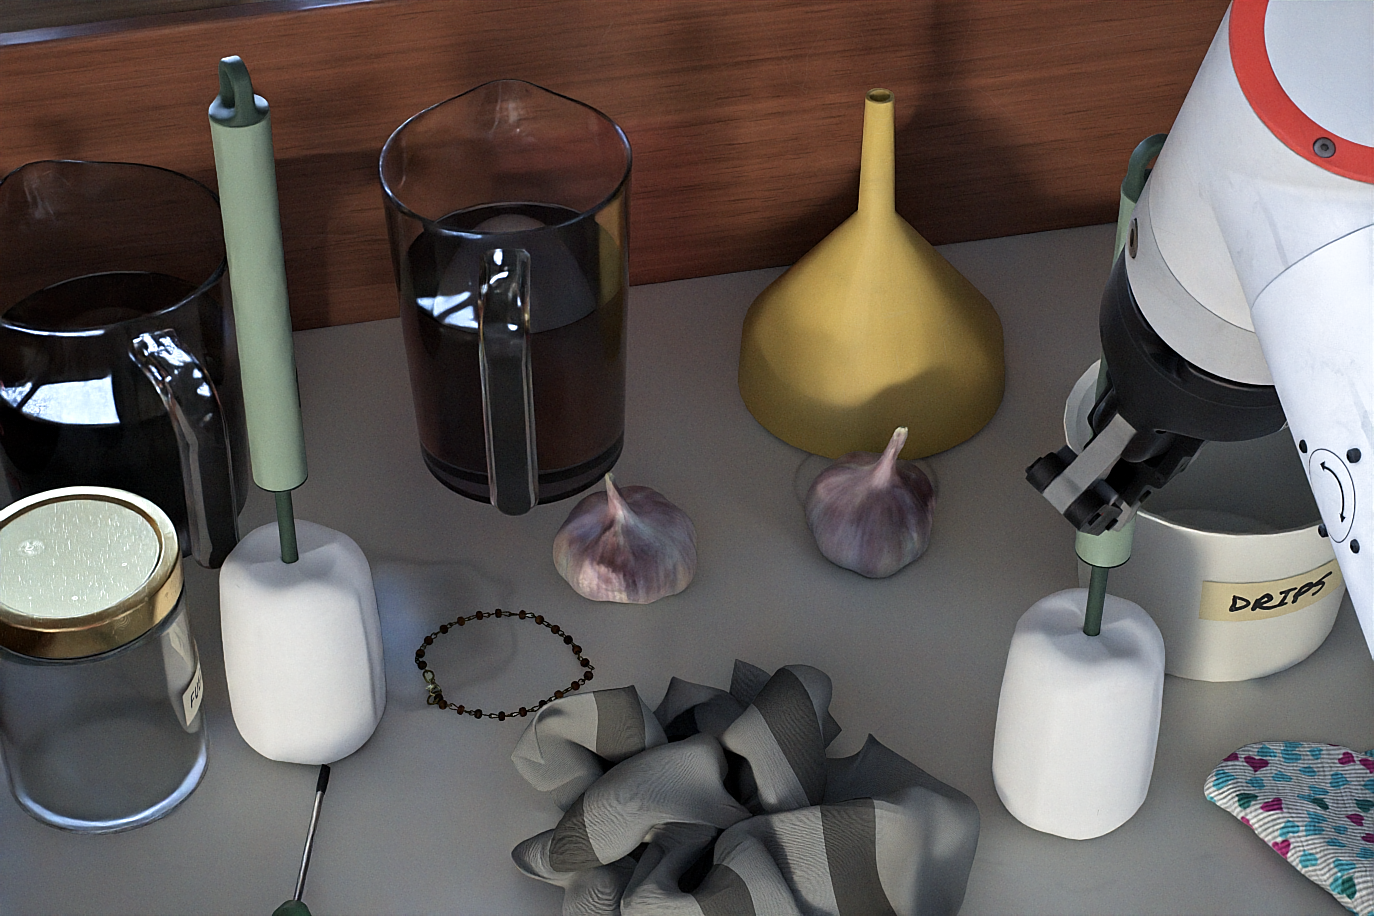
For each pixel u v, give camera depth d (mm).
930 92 1418
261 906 1163
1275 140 790
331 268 1412
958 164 1447
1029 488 1341
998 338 1374
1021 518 1326
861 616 1281
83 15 1381
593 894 1146
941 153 1441
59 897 1167
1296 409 805
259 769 1218
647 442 1368
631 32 1365
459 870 1176
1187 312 889
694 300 1447
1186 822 1190
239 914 1160
